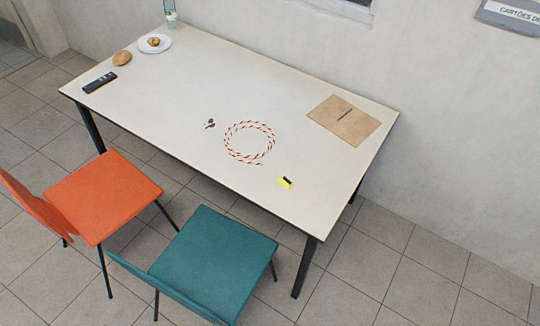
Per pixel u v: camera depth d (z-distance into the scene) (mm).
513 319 1849
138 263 1945
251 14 1838
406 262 2019
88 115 1830
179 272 1453
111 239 2025
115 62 1793
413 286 1934
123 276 1896
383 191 2152
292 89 1766
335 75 1800
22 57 3021
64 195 1655
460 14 1319
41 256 1944
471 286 1949
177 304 1819
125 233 2052
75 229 1540
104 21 2593
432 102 1606
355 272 1969
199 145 1511
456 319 1835
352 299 1876
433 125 1678
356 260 2014
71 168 2322
